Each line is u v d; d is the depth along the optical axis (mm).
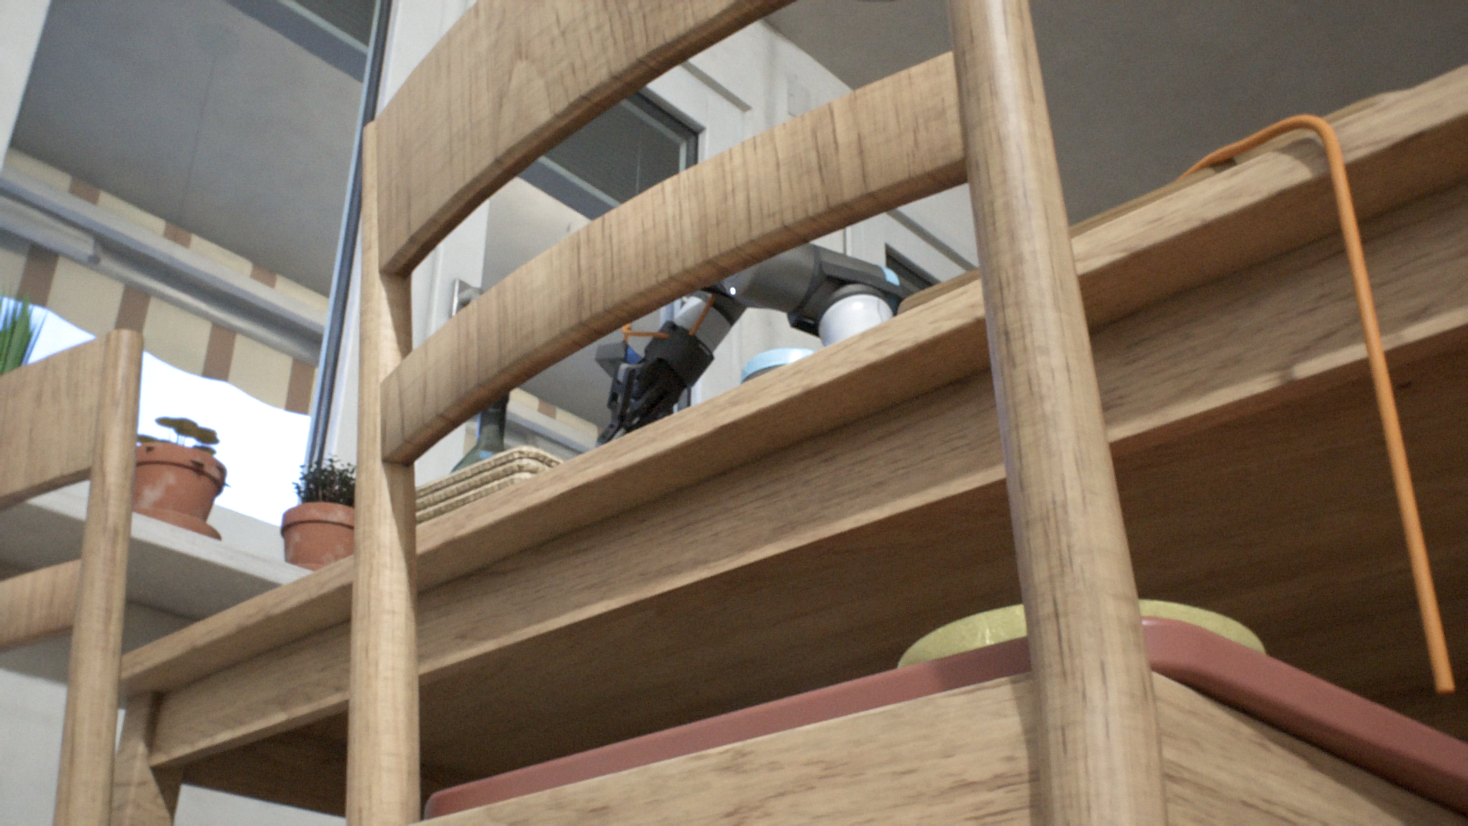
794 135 533
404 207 724
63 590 925
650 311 578
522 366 618
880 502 862
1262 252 735
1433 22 3029
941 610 1185
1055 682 415
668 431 947
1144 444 767
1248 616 1181
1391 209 702
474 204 687
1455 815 576
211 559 1551
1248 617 1183
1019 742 430
